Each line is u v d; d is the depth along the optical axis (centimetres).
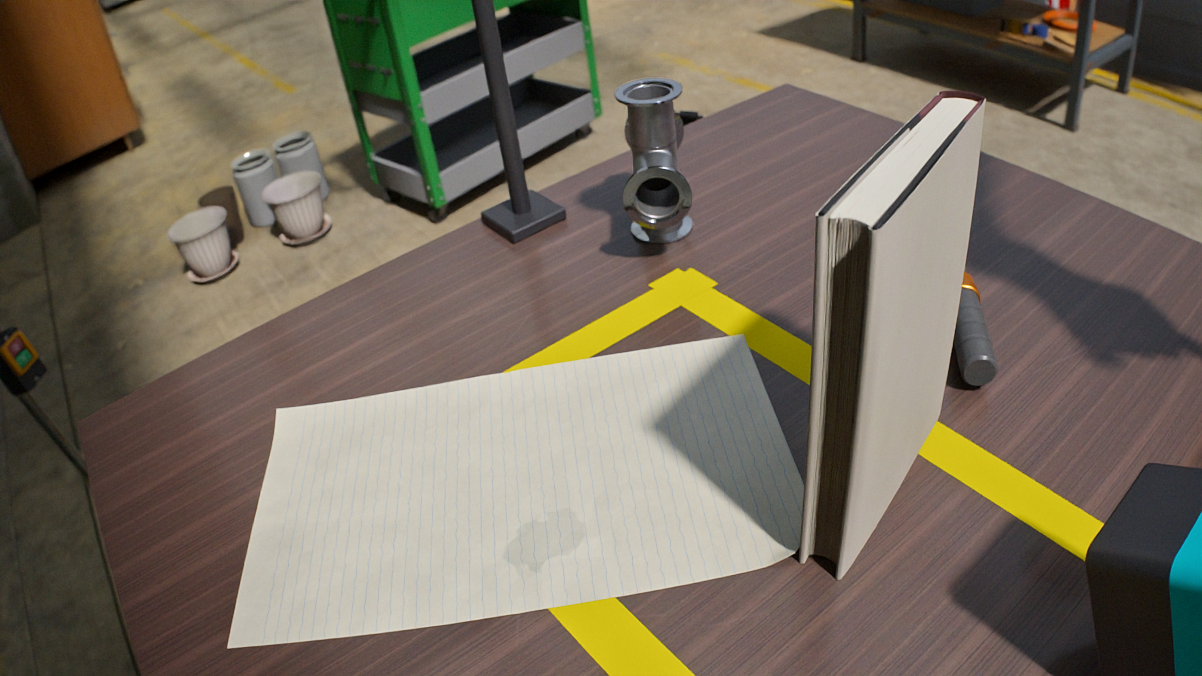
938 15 272.2
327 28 447.1
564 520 48.5
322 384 61.6
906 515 45.6
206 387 63.1
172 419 60.3
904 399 40.9
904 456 45.6
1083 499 44.2
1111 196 210.5
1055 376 52.6
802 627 40.9
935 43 316.0
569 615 43.3
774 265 66.9
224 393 62.1
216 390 62.6
